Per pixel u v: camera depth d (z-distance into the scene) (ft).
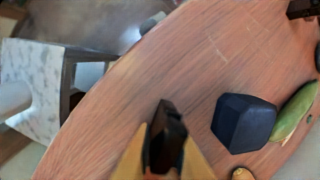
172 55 0.358
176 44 0.351
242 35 0.364
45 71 0.764
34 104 0.807
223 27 0.352
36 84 0.773
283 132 0.353
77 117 0.368
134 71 0.356
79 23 2.669
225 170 0.508
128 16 2.806
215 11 0.337
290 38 0.387
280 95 0.447
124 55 0.346
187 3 0.326
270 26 0.365
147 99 0.380
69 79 0.945
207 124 0.426
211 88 0.395
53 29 2.572
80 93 2.863
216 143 0.453
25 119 0.822
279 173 0.611
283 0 0.340
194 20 0.339
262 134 0.301
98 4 2.617
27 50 0.691
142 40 0.339
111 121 0.384
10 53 0.652
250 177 0.433
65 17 2.554
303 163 0.499
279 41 0.384
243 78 0.401
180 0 3.237
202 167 0.166
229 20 0.348
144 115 0.391
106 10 2.691
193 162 0.177
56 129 0.886
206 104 0.406
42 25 2.467
